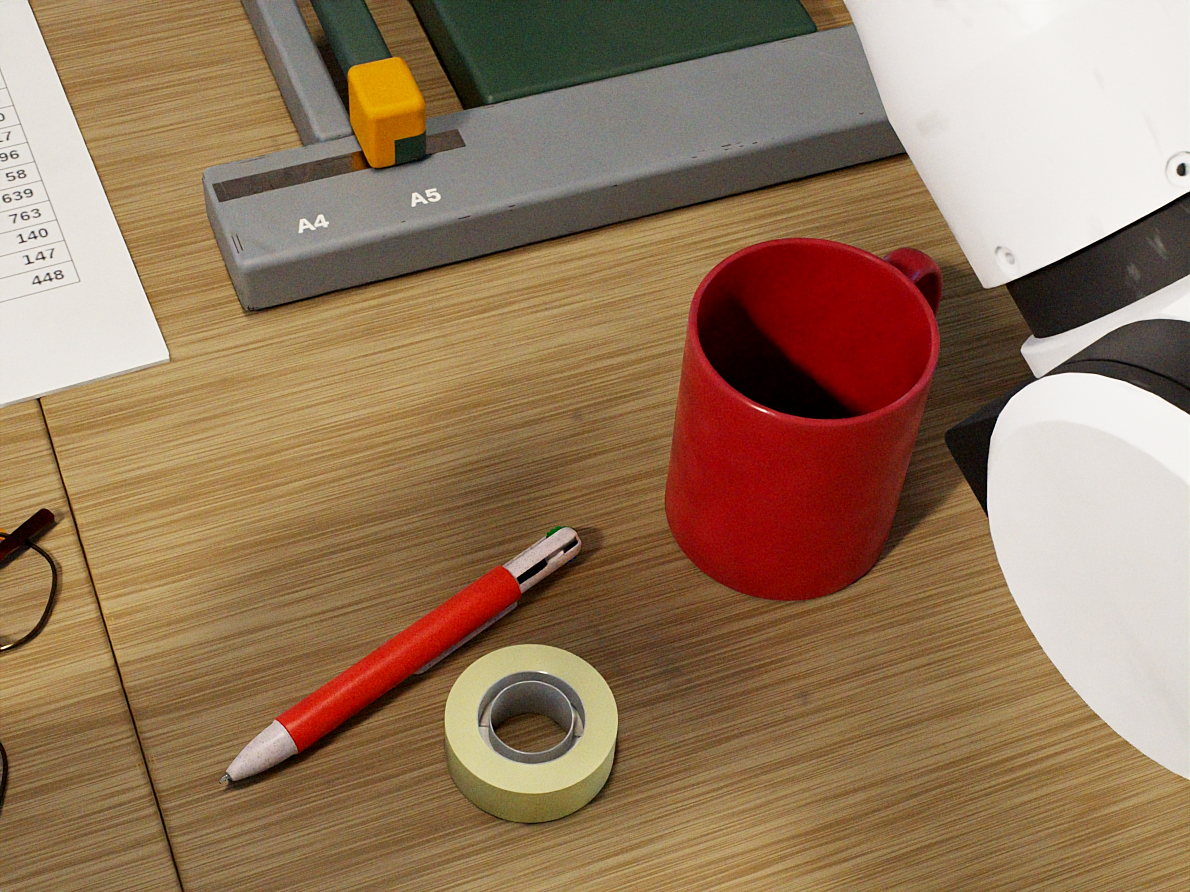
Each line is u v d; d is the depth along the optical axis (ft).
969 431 1.190
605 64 2.757
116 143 2.752
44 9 2.911
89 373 2.490
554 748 2.141
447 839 2.140
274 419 2.474
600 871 2.127
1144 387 1.008
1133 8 1.112
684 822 2.168
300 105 2.693
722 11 2.838
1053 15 1.118
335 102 2.681
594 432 2.489
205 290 2.597
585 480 2.443
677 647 2.304
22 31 2.866
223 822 2.138
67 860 2.102
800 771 2.214
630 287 2.641
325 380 2.516
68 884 2.086
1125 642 1.098
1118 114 1.119
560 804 2.137
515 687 2.191
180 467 2.422
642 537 2.396
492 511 2.407
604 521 2.407
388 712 2.231
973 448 1.196
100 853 2.109
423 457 2.451
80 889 2.083
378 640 2.288
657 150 2.659
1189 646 1.049
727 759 2.218
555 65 2.750
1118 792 2.219
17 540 2.315
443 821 2.153
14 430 2.442
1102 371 1.034
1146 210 1.126
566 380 2.538
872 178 2.791
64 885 2.085
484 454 2.459
